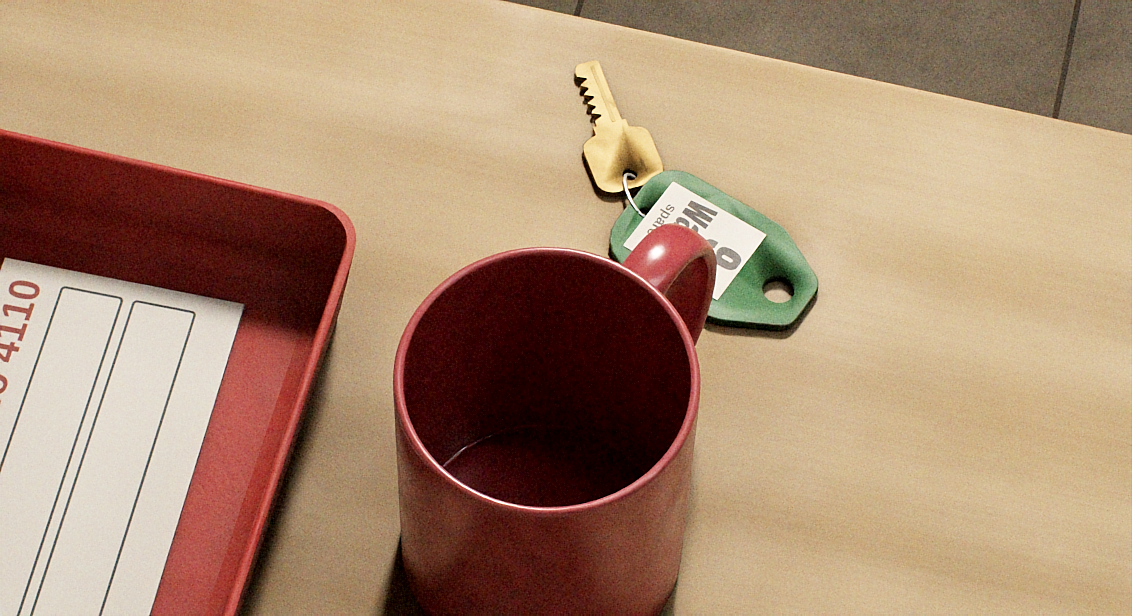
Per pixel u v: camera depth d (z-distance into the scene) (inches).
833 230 37.58
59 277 36.87
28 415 35.92
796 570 35.26
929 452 36.05
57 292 36.76
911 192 37.87
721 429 36.17
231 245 36.95
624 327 33.63
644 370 34.00
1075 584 35.21
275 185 37.83
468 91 38.56
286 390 36.16
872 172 38.01
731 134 38.27
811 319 36.94
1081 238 37.55
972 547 35.43
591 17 75.80
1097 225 37.65
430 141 38.17
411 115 38.37
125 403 36.01
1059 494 35.79
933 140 38.26
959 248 37.46
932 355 36.71
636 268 33.36
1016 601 35.09
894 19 75.86
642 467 35.76
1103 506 35.71
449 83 38.62
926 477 35.88
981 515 35.64
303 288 36.86
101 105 38.40
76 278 36.86
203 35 38.95
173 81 38.59
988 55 75.34
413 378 33.09
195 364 36.28
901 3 76.11
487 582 32.88
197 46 38.86
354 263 37.27
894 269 37.30
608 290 33.19
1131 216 37.72
